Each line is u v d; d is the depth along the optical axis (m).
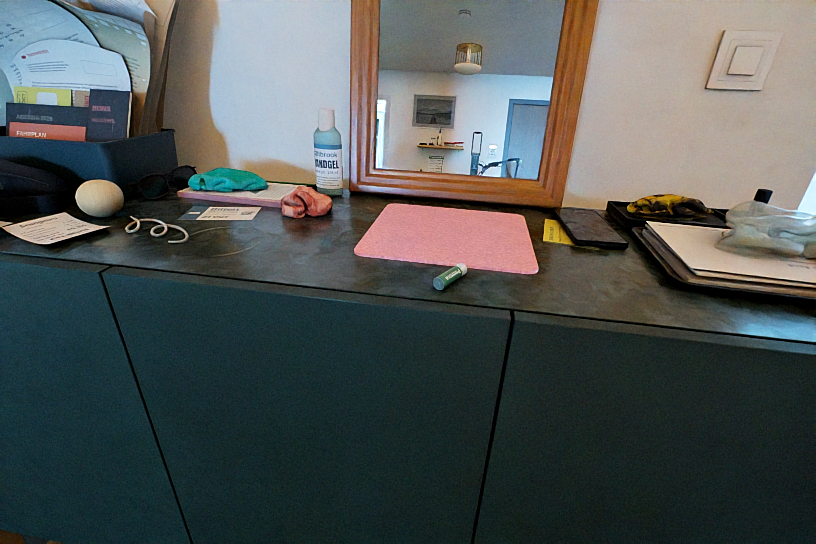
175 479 0.575
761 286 0.431
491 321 0.380
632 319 0.383
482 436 0.446
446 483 0.489
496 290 0.425
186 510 0.606
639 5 0.640
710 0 0.624
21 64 0.690
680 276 0.460
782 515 0.429
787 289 0.426
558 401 0.409
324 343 0.423
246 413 0.490
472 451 0.459
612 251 0.535
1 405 0.561
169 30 0.688
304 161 0.838
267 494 0.556
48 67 0.686
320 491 0.535
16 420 0.572
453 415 0.439
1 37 0.655
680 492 0.437
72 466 0.601
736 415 0.384
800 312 0.408
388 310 0.393
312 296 0.401
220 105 0.814
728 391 0.374
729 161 0.717
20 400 0.550
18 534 0.801
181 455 0.548
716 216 0.656
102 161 0.618
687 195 0.752
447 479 0.486
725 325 0.380
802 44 0.630
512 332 0.383
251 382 0.465
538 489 0.469
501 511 0.496
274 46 0.750
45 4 0.618
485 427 0.440
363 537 0.565
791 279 0.421
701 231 0.547
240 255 0.479
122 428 0.542
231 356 0.452
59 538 0.709
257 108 0.805
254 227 0.564
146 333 0.457
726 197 0.743
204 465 0.549
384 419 0.458
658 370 0.376
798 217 2.107
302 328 0.419
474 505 0.499
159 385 0.492
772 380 0.362
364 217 0.620
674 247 0.491
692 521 0.454
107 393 0.514
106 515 0.649
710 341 0.357
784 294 0.417
